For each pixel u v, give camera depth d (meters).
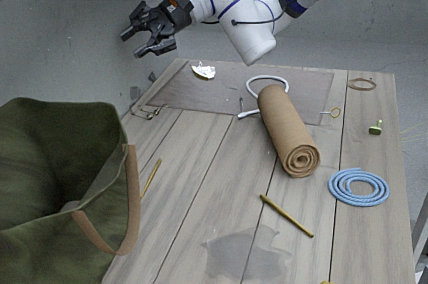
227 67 1.348
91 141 0.751
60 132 0.737
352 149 0.995
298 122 0.914
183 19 1.014
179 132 1.055
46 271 0.577
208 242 0.768
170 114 1.123
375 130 1.034
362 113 1.125
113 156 0.682
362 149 0.995
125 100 1.137
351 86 1.246
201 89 1.231
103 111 0.687
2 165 0.673
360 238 0.774
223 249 0.755
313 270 0.717
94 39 0.955
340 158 0.971
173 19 1.002
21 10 0.728
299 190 0.880
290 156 0.863
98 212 0.718
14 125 0.689
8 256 0.465
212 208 0.838
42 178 0.723
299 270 0.718
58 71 0.846
